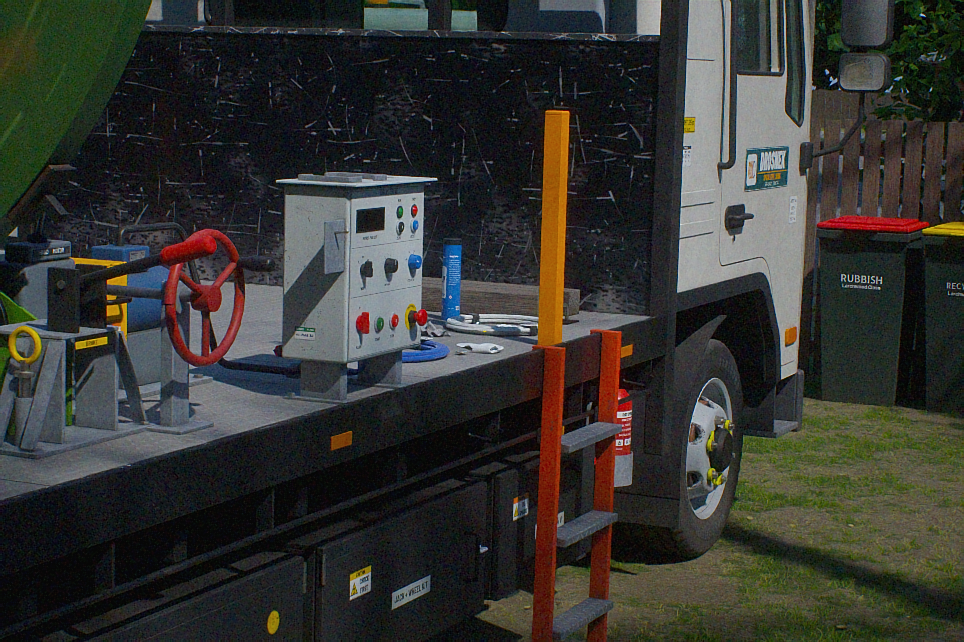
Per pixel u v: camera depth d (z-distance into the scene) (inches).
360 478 201.19
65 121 146.34
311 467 162.47
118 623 146.77
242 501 168.36
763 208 283.78
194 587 157.47
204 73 262.41
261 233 261.17
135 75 266.99
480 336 216.69
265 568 164.38
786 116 290.45
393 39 250.22
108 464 142.13
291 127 257.68
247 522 180.40
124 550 151.77
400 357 180.55
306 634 173.36
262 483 155.63
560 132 207.24
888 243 413.88
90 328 150.50
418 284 179.85
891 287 415.16
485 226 247.44
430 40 248.07
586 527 212.18
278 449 157.45
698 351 268.70
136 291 156.81
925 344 438.95
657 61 235.84
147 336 174.27
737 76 268.44
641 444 265.80
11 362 146.82
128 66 267.32
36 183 148.38
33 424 144.30
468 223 248.38
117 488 138.01
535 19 249.20
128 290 157.13
